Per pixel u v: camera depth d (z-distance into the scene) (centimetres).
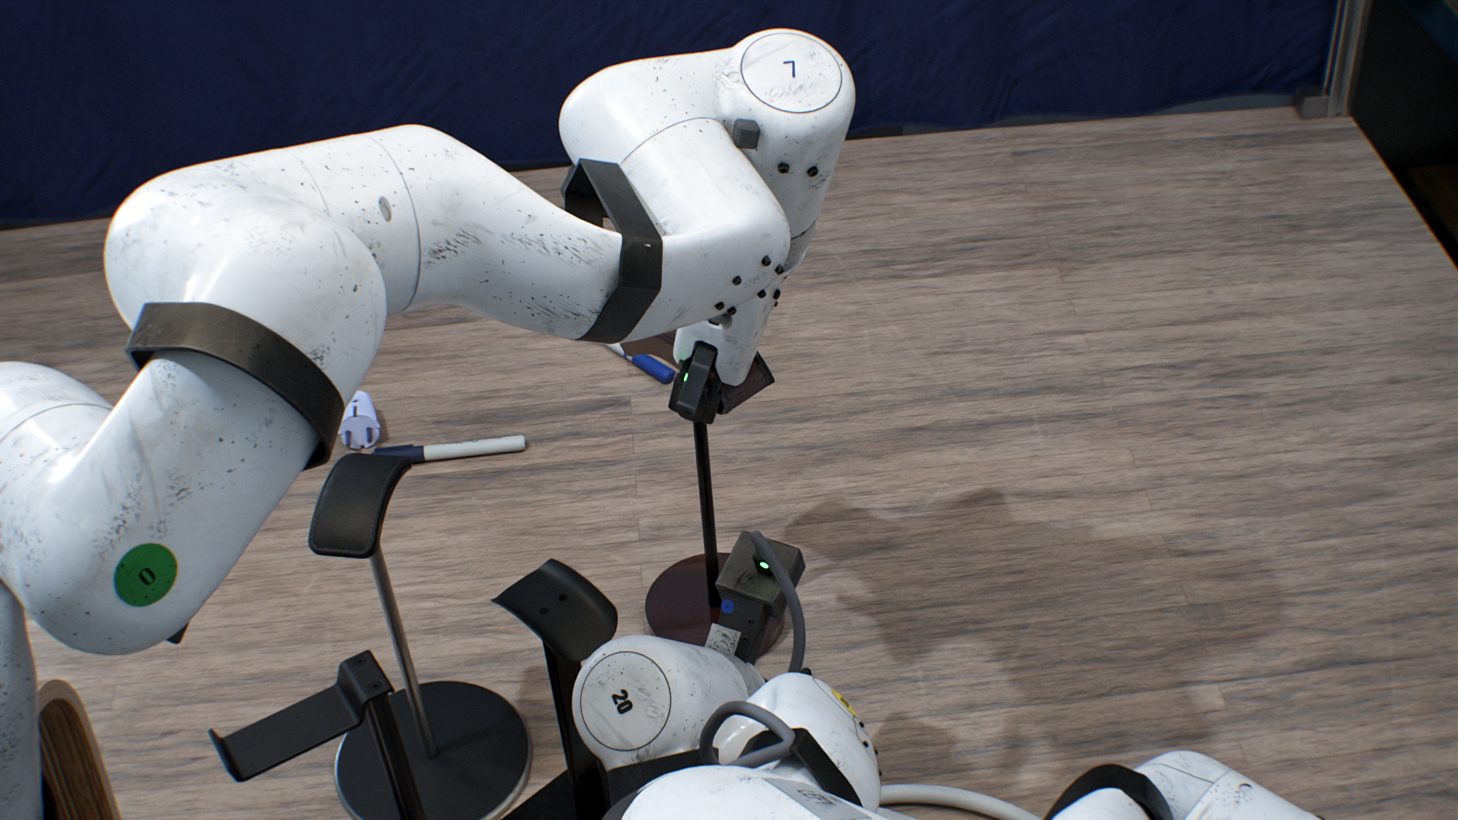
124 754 124.0
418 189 73.5
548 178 180.2
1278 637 126.0
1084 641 127.1
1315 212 167.7
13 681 68.1
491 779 119.5
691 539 137.9
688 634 128.0
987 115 182.5
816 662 127.2
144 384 61.4
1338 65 176.6
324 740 96.2
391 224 72.5
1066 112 183.7
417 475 145.8
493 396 153.2
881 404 149.1
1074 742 120.0
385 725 98.5
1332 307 155.8
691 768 66.5
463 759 120.9
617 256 77.3
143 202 68.1
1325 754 117.4
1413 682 121.6
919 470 142.4
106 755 124.0
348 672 98.0
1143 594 130.2
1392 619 126.4
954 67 177.9
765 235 82.3
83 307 168.2
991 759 119.3
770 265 83.8
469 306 79.4
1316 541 133.2
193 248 63.9
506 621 132.3
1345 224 165.9
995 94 181.4
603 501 141.9
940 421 146.9
